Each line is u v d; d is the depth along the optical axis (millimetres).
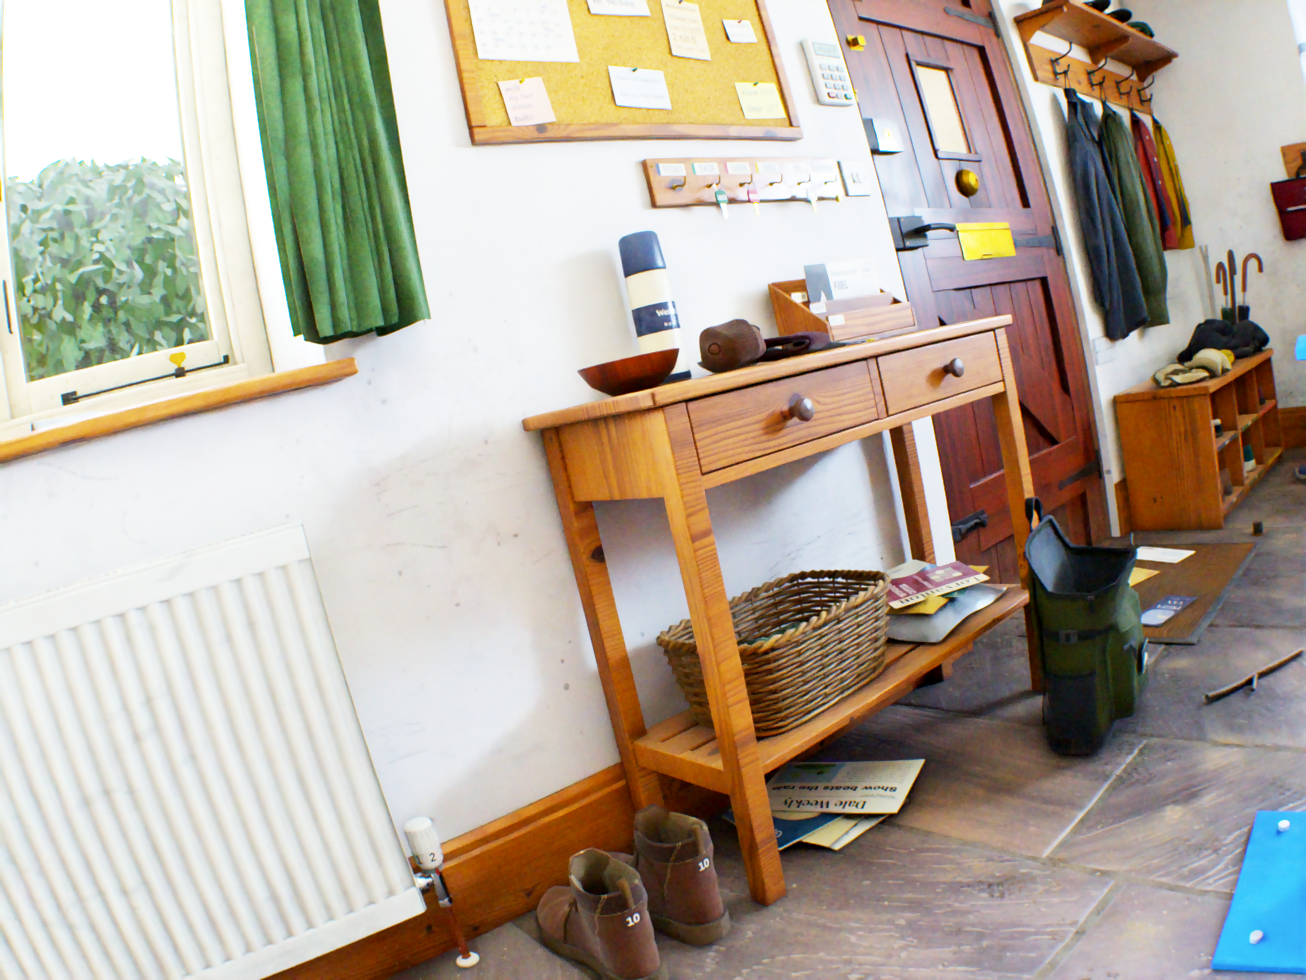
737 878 1397
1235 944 820
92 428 1050
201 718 1053
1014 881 1164
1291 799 1067
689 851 1205
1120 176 2823
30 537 1020
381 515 1331
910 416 1515
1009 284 2475
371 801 1178
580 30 1558
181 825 1016
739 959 1166
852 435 1423
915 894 1214
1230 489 2625
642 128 1622
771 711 1371
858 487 1944
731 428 1272
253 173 1430
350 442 1307
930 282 2197
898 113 2214
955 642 1585
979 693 1885
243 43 1368
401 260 1264
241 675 1088
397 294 1280
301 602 1140
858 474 1946
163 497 1138
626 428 1290
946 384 1581
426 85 1389
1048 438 2559
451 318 1410
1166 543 2523
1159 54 3045
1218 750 1299
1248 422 2739
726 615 1250
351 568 1300
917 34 2313
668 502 1240
